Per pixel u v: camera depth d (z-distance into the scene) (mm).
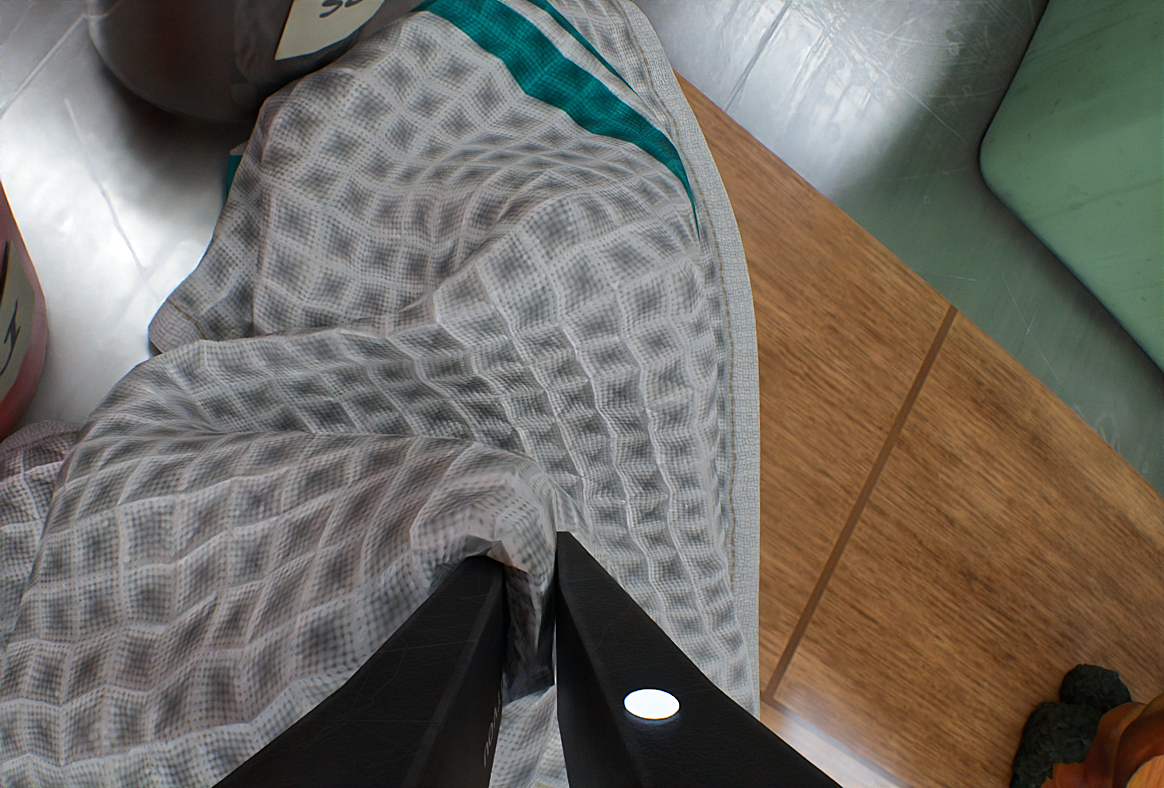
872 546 278
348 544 123
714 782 76
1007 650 294
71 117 212
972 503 293
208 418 187
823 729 267
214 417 188
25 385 181
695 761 78
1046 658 300
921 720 279
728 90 276
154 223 217
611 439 202
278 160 190
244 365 180
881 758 273
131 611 141
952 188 304
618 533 220
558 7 229
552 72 213
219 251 209
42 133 209
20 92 208
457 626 99
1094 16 290
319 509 133
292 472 142
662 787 75
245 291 212
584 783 101
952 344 296
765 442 269
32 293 160
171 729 127
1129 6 274
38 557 155
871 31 298
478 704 100
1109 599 313
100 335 210
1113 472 318
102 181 213
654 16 269
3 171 205
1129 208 277
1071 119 270
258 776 75
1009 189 300
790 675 265
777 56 284
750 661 257
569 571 112
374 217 197
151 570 142
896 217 294
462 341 174
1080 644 306
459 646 95
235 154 216
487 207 181
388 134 199
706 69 274
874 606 277
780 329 274
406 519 118
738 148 274
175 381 183
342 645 118
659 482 208
